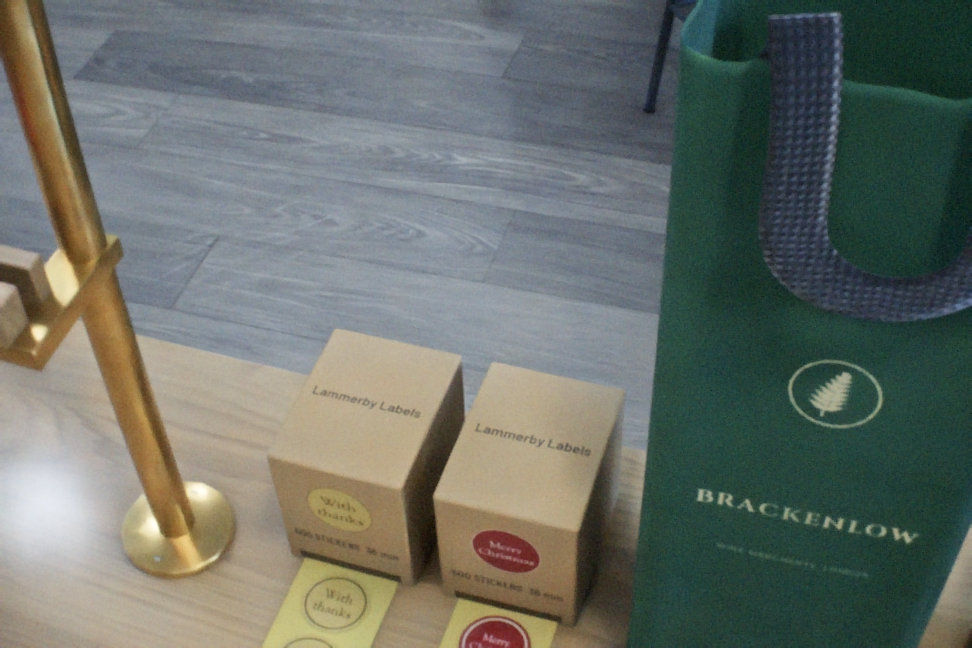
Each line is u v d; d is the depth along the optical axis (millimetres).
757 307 430
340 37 2705
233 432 741
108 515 698
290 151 2428
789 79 351
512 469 611
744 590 542
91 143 2471
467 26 2721
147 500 659
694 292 432
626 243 2223
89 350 789
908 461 458
